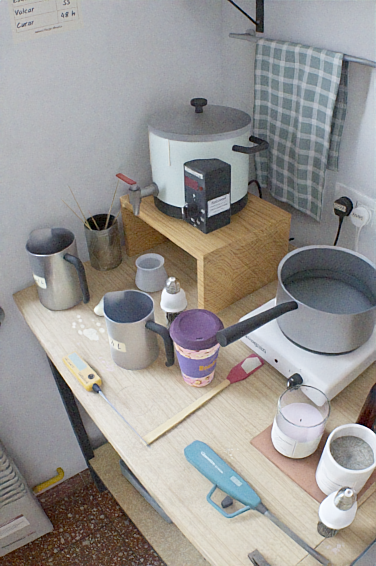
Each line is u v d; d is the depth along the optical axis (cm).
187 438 66.7
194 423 68.9
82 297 93.4
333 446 56.4
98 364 79.4
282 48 79.6
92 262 101.4
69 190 95.5
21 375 111.1
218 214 79.2
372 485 57.6
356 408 69.1
